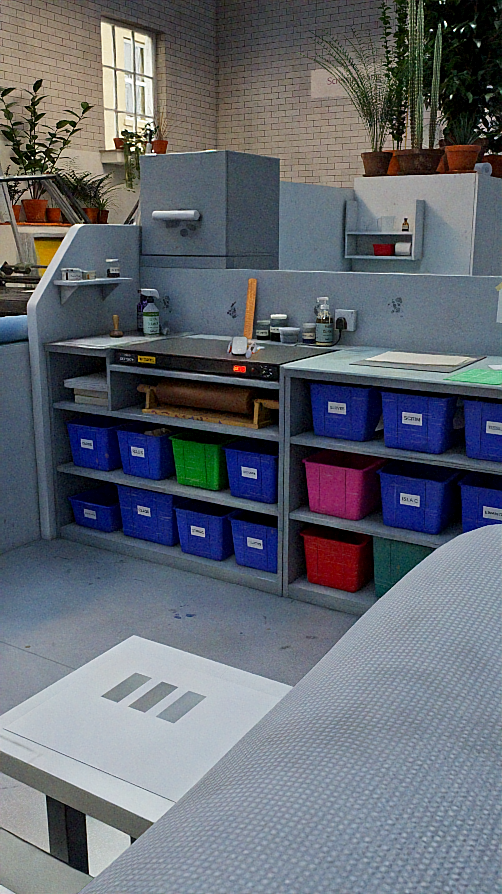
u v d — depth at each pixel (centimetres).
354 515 298.1
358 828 16.6
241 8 1197.7
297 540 316.3
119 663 97.7
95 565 346.8
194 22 1181.9
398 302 335.1
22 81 937.2
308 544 311.4
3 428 351.0
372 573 318.6
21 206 960.9
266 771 19.0
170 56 1147.8
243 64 1214.9
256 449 341.3
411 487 283.8
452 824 17.0
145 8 1092.0
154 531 355.0
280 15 1168.0
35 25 941.8
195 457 333.5
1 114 918.9
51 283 354.9
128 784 76.1
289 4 1157.5
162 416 334.7
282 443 302.0
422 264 571.9
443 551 31.6
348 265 596.3
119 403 348.6
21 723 85.5
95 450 359.9
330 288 349.9
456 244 556.5
